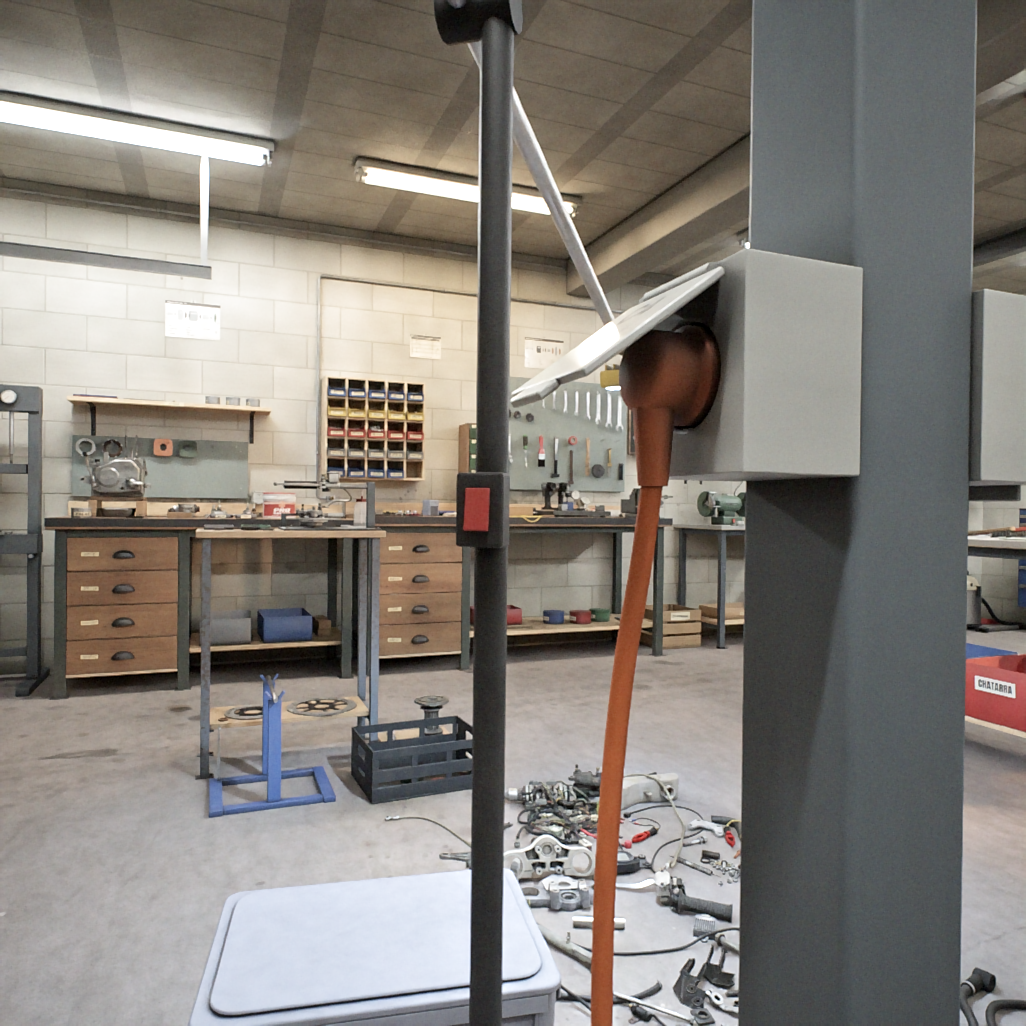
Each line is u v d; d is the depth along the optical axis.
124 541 3.768
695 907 1.765
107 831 2.193
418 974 1.069
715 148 3.649
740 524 5.244
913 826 0.277
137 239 4.319
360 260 4.788
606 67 2.991
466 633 4.438
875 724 0.269
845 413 0.258
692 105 3.264
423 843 2.139
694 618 5.243
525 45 2.855
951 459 0.282
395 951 1.123
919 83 0.273
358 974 1.067
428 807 2.396
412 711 3.520
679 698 3.822
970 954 1.632
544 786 2.589
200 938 1.658
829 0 0.276
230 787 2.546
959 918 0.286
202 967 1.554
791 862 0.291
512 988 1.051
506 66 0.621
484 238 0.622
